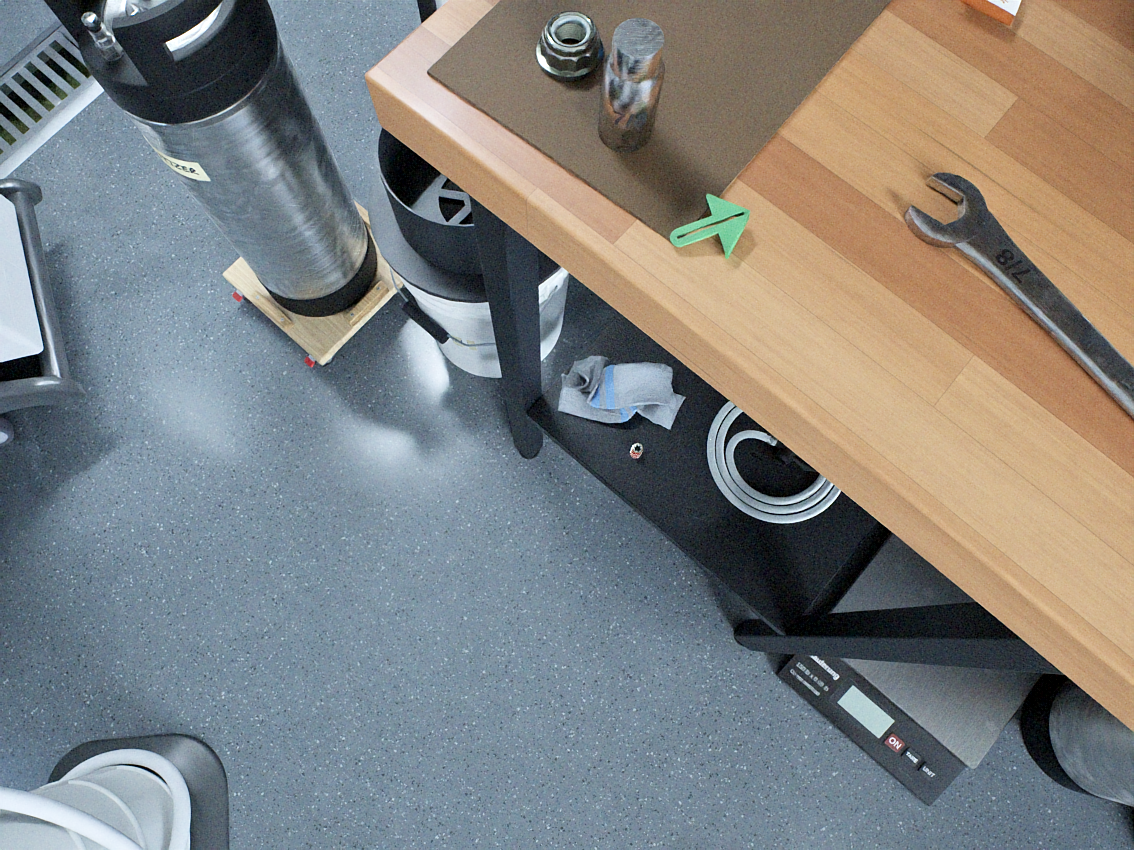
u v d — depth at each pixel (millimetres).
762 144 383
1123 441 344
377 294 1250
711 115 387
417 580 1238
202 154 822
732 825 1135
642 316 394
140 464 1299
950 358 356
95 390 1334
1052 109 387
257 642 1222
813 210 376
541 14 406
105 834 887
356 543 1255
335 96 1465
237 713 1196
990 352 356
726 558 933
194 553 1259
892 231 372
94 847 891
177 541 1265
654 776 1156
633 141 374
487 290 682
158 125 774
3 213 1175
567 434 976
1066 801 1126
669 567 1230
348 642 1217
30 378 1139
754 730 1167
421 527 1258
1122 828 1114
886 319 361
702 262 371
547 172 386
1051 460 343
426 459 1285
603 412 962
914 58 396
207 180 871
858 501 380
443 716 1186
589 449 971
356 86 1469
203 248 1394
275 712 1195
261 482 1284
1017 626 358
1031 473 341
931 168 380
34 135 1462
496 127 393
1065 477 340
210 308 1365
